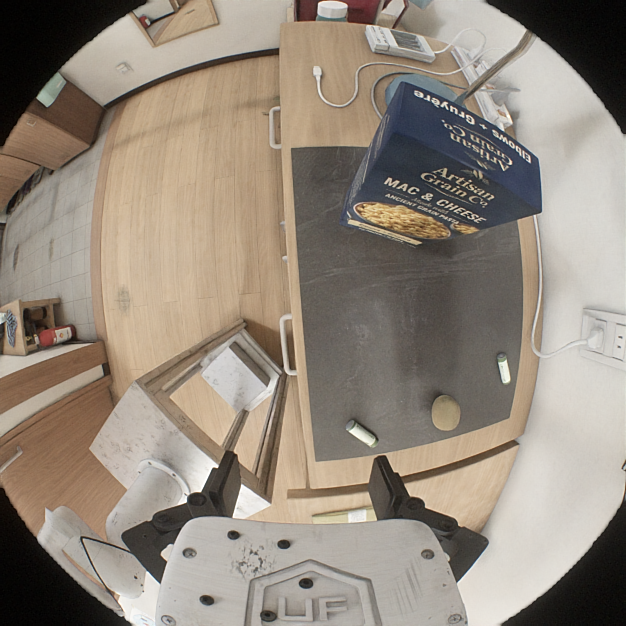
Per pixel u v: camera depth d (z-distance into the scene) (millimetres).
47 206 1032
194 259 1174
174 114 1043
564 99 121
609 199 137
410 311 319
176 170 1103
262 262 1193
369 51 263
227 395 1008
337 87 276
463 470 365
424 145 97
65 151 834
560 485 222
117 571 118
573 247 244
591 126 99
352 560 57
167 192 1117
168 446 376
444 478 364
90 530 150
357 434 320
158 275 1172
